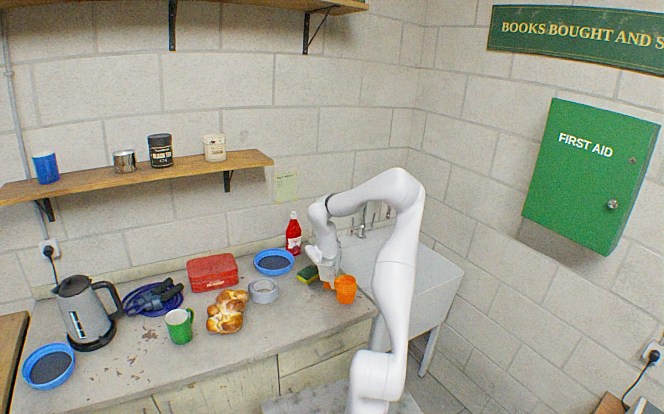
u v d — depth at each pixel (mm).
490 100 1334
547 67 1078
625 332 967
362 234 1817
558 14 965
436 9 1452
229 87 1188
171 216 1268
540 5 1011
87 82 900
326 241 1052
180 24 990
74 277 878
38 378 733
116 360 871
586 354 1111
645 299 898
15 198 751
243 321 1116
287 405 804
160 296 1115
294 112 1382
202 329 1055
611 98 905
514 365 1434
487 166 1421
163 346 959
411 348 2125
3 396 676
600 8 833
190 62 1068
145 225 1220
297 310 1198
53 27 764
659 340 854
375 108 1604
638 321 923
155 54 990
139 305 1070
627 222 934
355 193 840
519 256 1351
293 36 1231
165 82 1050
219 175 1317
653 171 831
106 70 920
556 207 1036
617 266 983
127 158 966
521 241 1332
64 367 795
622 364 978
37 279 1026
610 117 819
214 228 1400
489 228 1471
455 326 1751
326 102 1443
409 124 1771
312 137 1482
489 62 1291
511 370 1452
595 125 865
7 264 937
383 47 1476
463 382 1748
